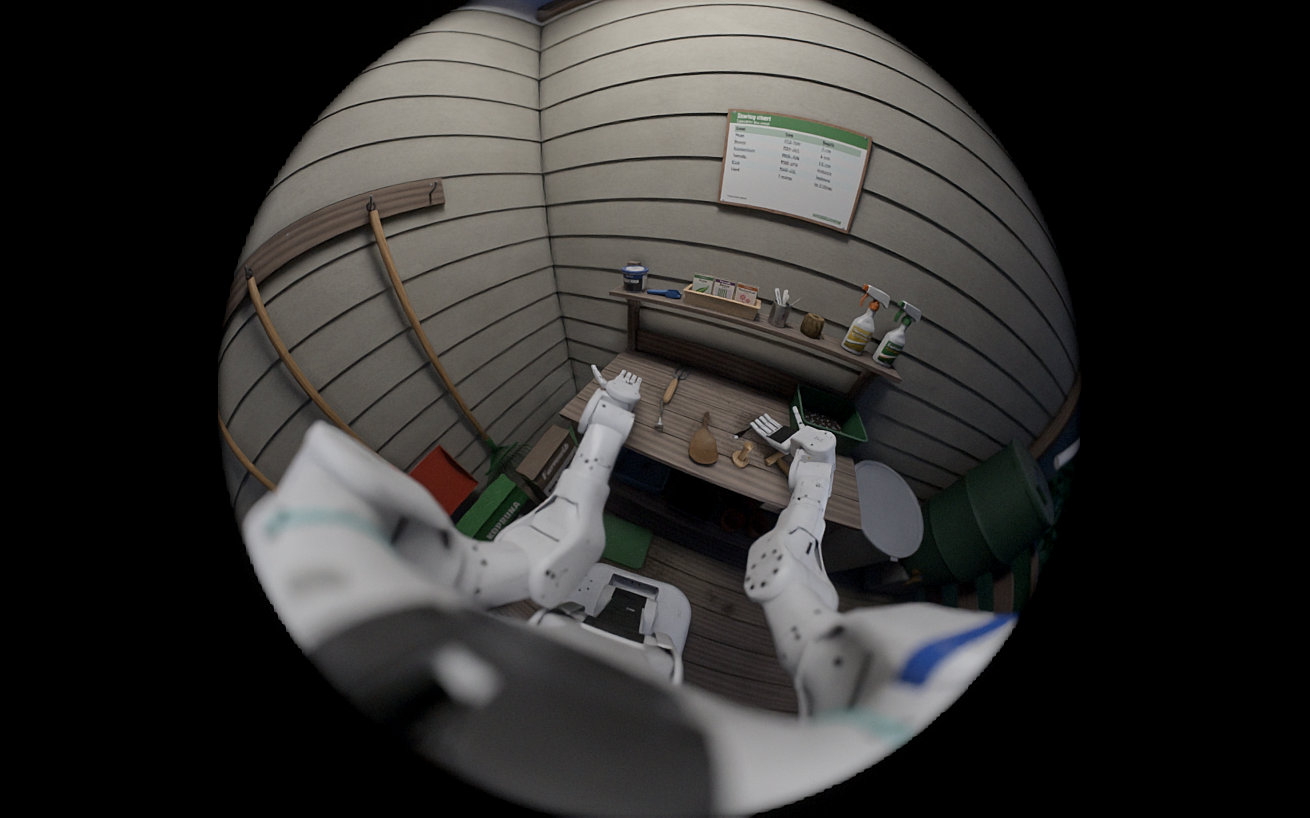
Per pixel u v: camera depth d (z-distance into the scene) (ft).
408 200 1.188
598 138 1.909
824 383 2.736
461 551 0.543
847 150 1.086
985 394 1.392
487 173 1.792
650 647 0.805
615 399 1.599
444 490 2.538
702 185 1.952
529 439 4.423
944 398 1.837
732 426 2.572
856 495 1.867
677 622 2.130
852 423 2.346
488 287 2.568
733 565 3.639
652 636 1.094
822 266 1.940
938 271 1.242
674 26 0.699
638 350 3.795
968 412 1.662
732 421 2.628
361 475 0.282
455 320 2.318
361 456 0.335
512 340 3.291
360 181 0.696
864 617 0.284
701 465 2.188
